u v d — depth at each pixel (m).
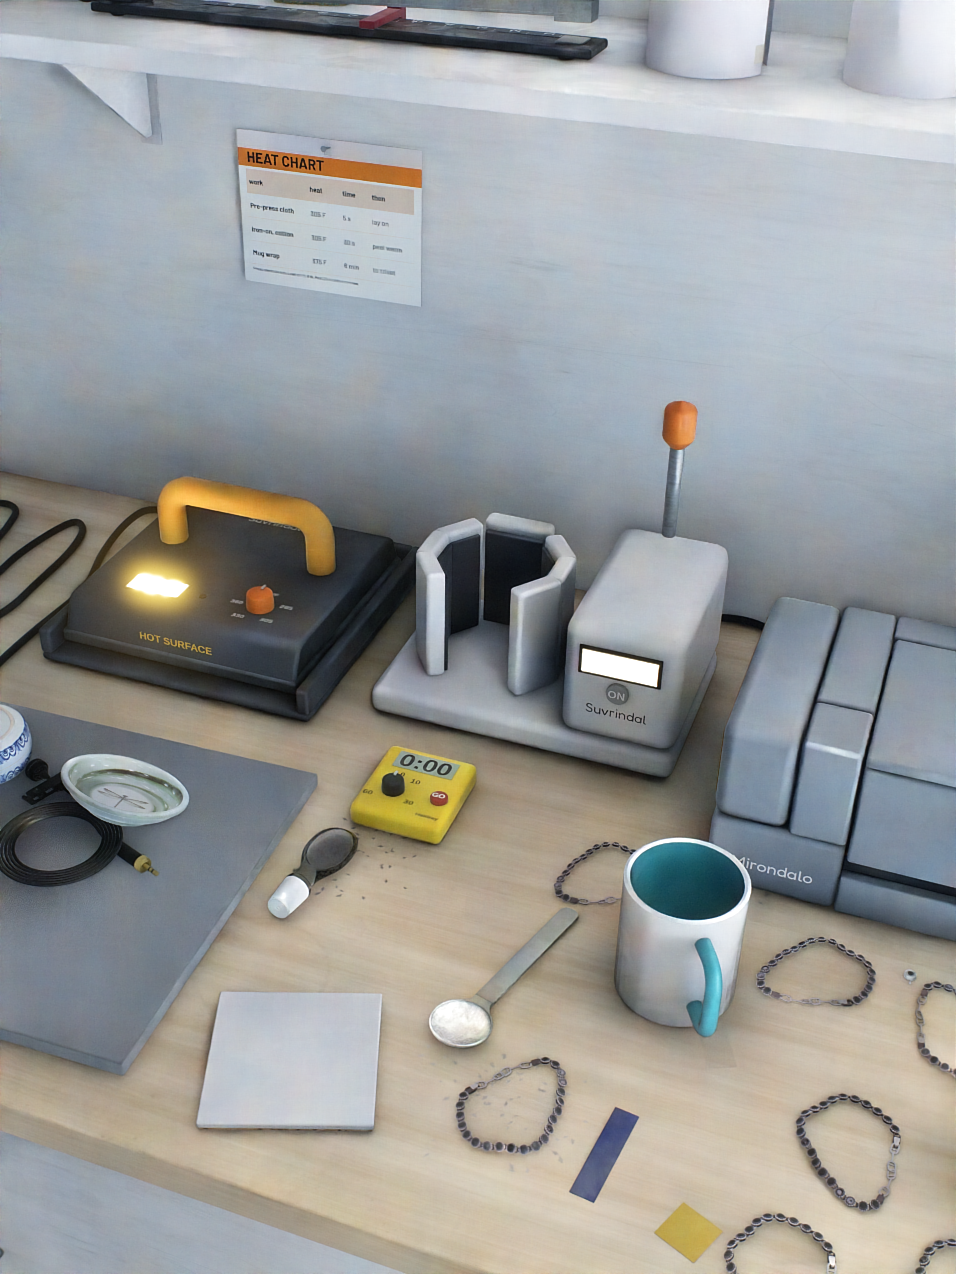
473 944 1.050
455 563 1.288
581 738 1.207
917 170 1.157
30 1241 1.050
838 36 1.128
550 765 1.221
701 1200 0.879
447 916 1.073
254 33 1.102
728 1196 0.881
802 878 1.071
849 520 1.327
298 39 1.087
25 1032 0.961
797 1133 0.916
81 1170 0.976
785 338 1.262
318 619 1.284
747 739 1.027
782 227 1.216
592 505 1.411
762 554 1.374
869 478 1.300
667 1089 0.947
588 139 1.235
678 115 0.953
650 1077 0.954
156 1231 0.982
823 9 1.122
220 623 1.276
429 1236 0.856
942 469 1.272
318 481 1.509
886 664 1.098
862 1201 0.875
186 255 1.428
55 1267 1.056
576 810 1.174
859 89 0.989
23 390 1.583
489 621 1.345
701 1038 0.982
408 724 1.264
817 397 1.279
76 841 1.115
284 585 1.329
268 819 1.140
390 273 1.355
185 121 1.356
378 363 1.414
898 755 1.002
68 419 1.582
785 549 1.363
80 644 1.335
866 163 1.167
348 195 1.331
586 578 1.455
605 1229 0.861
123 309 1.485
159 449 1.559
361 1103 0.924
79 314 1.507
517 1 1.047
